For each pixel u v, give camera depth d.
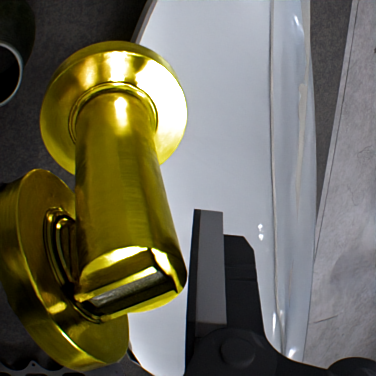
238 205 0.372
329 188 2.079
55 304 0.073
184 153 0.323
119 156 0.101
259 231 0.398
